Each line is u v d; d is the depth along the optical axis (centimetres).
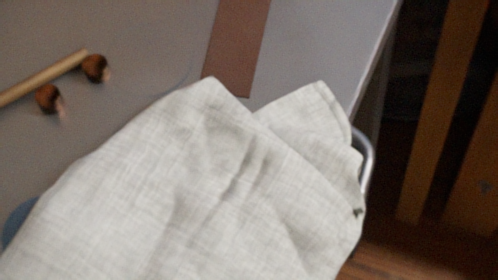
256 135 58.0
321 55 63.6
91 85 63.5
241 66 63.4
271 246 56.2
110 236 55.0
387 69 96.3
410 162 128.2
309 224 56.5
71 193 55.3
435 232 147.5
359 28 64.5
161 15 66.0
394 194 151.0
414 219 145.4
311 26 64.8
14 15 66.7
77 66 64.3
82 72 64.0
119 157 57.3
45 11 66.7
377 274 144.7
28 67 64.5
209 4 66.2
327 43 64.1
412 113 145.0
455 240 146.6
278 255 56.2
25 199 59.6
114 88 63.3
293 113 61.1
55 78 63.9
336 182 57.8
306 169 57.4
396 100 139.7
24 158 61.1
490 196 132.6
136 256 55.0
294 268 56.7
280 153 57.8
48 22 66.2
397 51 127.3
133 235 55.7
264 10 65.5
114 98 62.9
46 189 59.9
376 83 101.2
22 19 66.5
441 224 148.1
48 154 61.1
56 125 62.1
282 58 63.7
